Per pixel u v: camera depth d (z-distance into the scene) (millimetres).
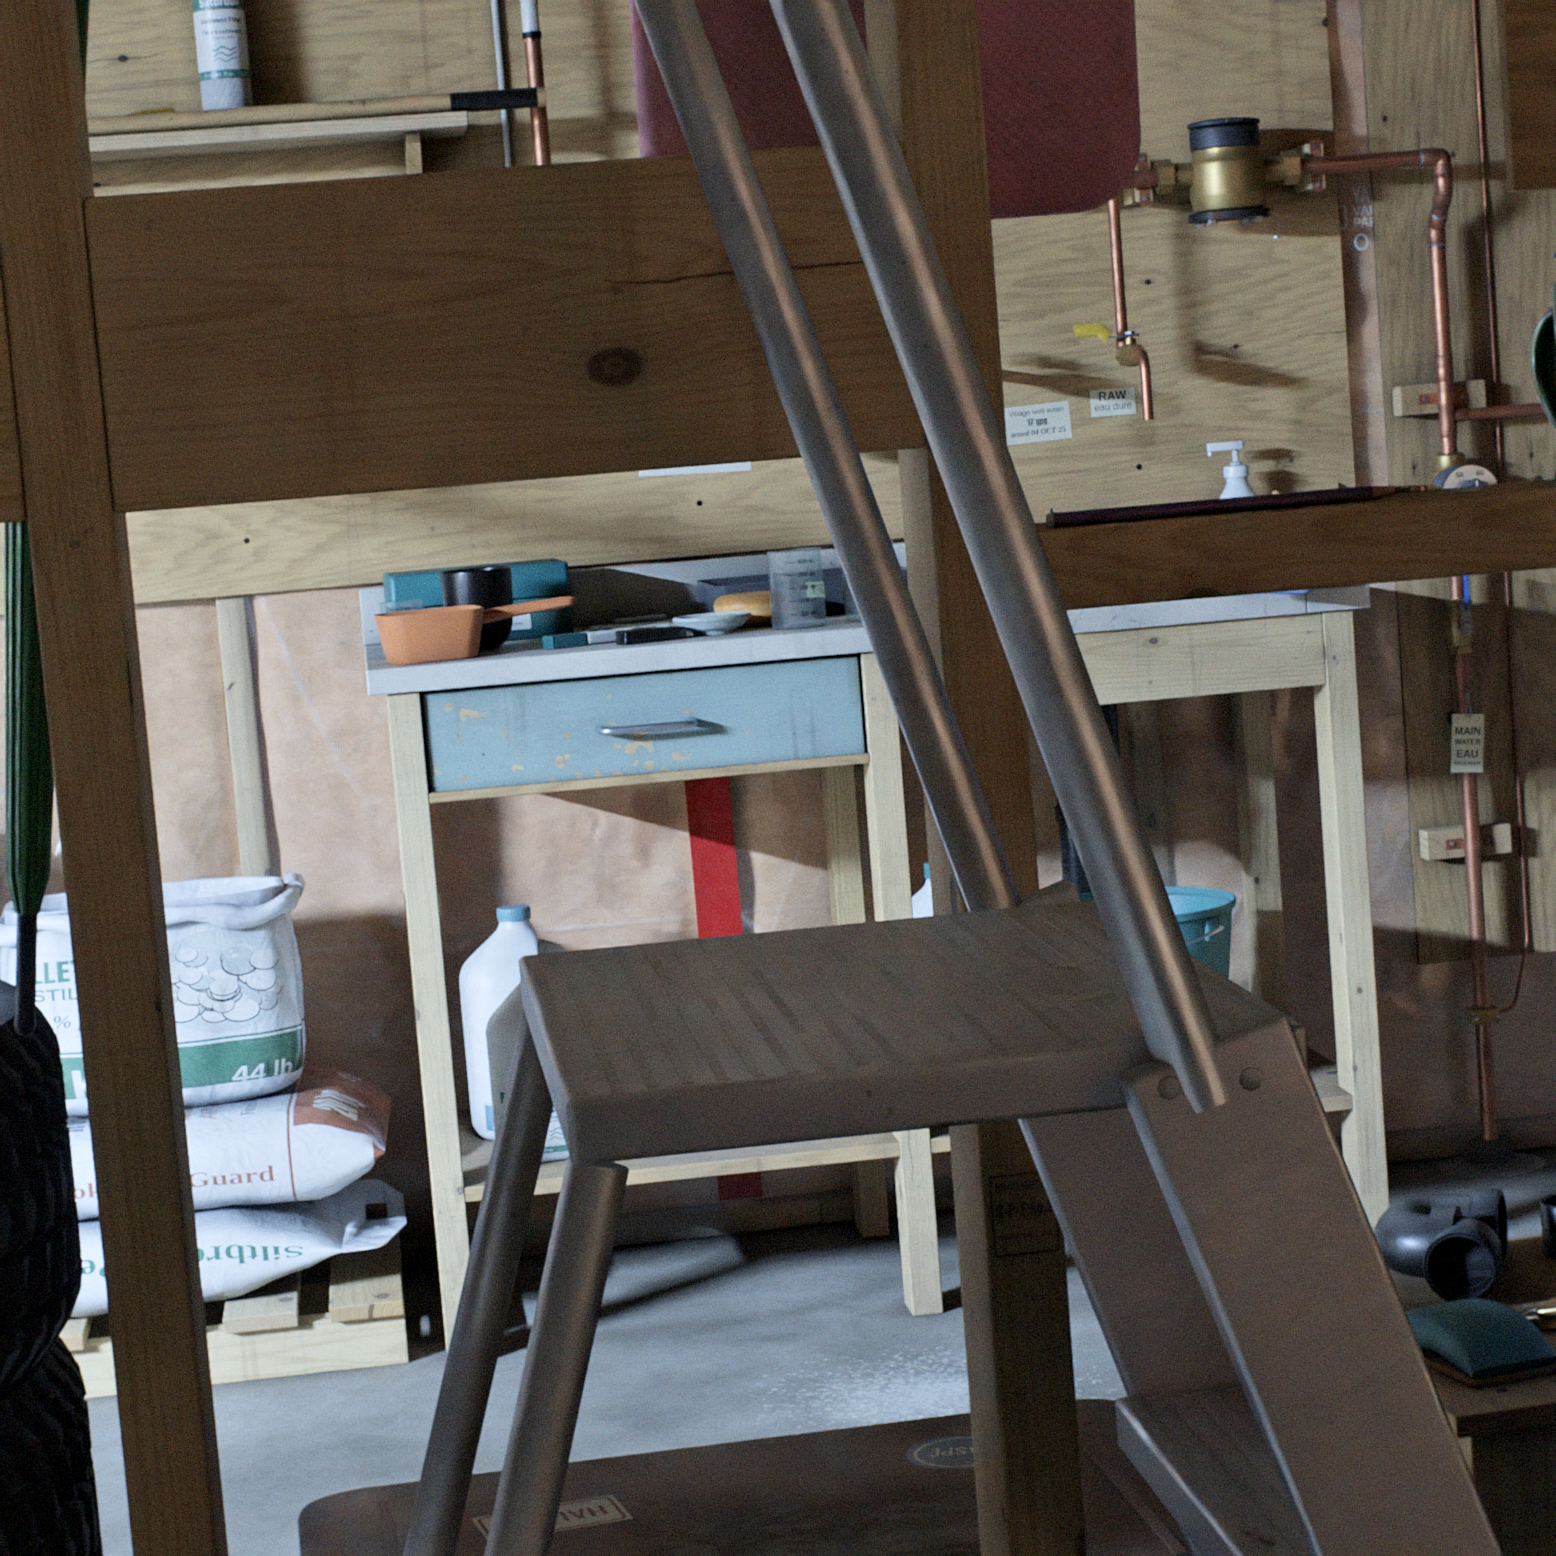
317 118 4376
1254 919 4731
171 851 4627
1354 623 4791
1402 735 4813
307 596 4615
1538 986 4889
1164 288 4700
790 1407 3932
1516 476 4791
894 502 4683
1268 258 4713
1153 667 4238
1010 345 4681
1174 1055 1167
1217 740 4790
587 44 4575
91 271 1542
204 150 4450
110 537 1553
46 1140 1970
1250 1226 1173
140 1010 1575
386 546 4606
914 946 1424
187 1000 4286
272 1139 4226
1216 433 4727
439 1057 4175
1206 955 4315
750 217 1466
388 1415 4029
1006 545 1142
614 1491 2061
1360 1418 1181
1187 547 1613
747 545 4664
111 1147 1579
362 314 1557
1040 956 1372
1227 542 1615
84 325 1543
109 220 1540
